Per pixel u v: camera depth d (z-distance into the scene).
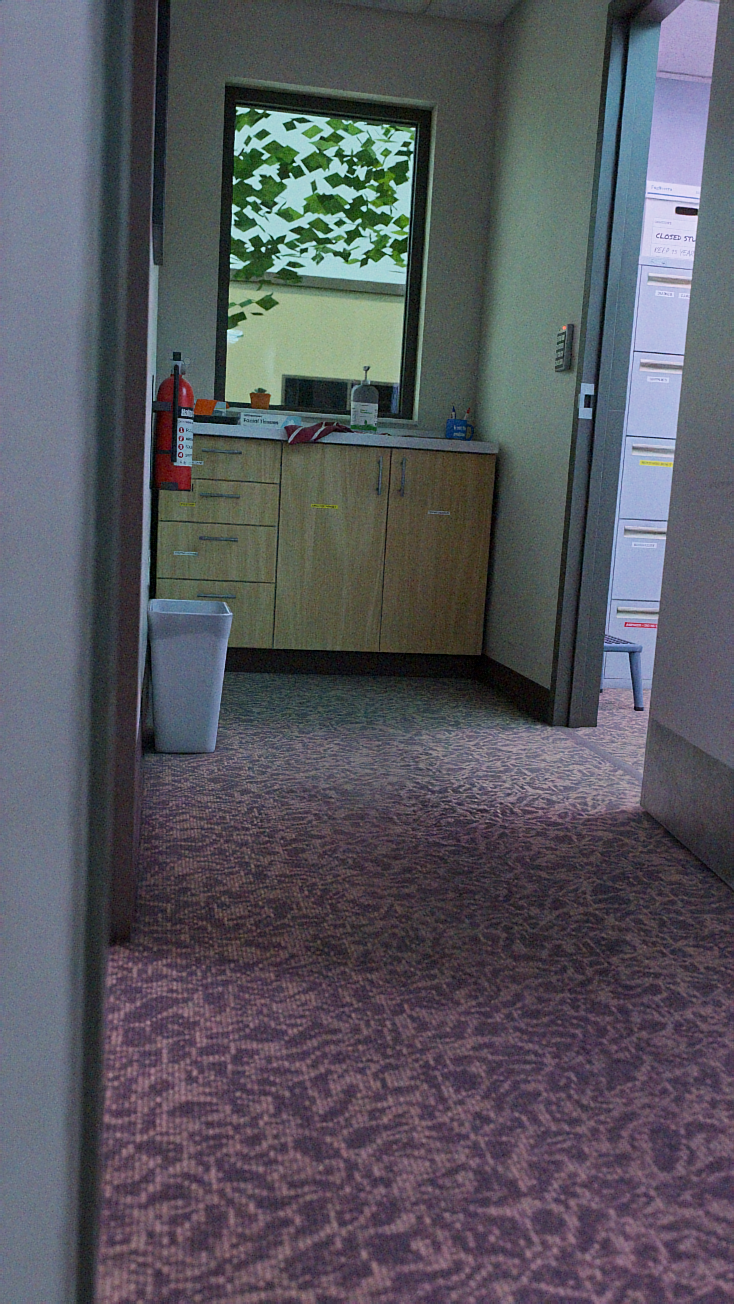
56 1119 0.416
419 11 4.180
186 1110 1.230
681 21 3.866
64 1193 0.421
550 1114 1.264
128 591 1.590
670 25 3.903
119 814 1.637
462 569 4.111
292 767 2.757
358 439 3.947
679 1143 1.222
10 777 0.394
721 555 2.143
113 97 0.615
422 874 2.036
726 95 2.235
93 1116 0.703
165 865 2.004
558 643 3.416
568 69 3.527
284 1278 0.979
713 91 2.307
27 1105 0.414
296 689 3.825
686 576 2.323
